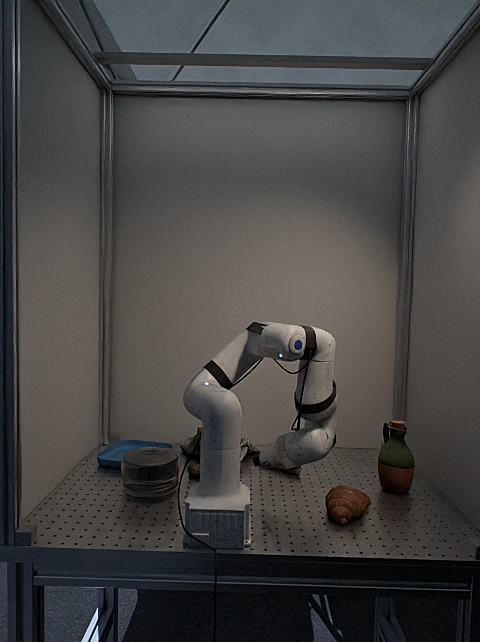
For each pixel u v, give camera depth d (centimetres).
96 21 162.3
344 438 143.8
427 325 124.6
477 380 96.9
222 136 138.7
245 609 175.2
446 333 112.6
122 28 177.7
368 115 137.8
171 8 177.9
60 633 160.7
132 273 141.5
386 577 85.4
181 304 141.9
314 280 141.0
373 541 89.6
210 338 142.4
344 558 84.1
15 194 82.0
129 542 87.0
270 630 164.6
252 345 103.3
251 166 139.1
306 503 105.1
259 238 140.4
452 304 109.7
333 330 141.8
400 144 138.2
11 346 82.7
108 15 168.0
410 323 137.6
